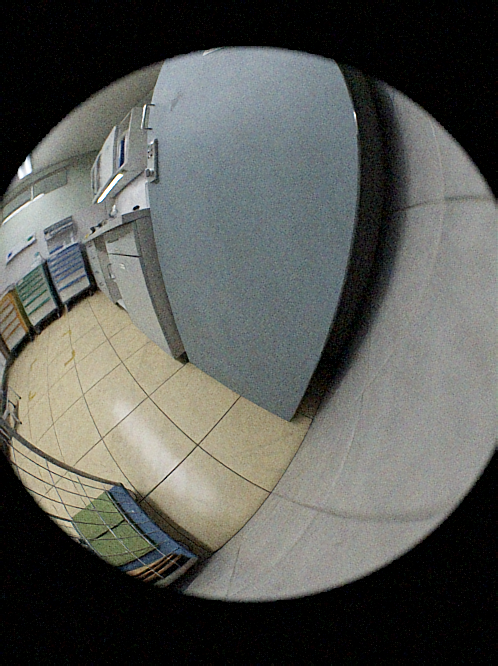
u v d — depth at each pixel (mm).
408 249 180
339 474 142
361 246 604
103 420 657
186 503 413
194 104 157
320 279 305
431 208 85
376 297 392
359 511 55
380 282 377
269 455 619
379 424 128
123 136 500
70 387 765
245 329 511
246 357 587
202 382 941
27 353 893
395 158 171
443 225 68
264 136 187
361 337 452
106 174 809
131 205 1386
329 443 268
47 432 401
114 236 646
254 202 288
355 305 764
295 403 573
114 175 799
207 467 568
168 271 595
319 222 247
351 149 135
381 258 418
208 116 183
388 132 138
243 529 305
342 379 501
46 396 616
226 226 356
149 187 409
